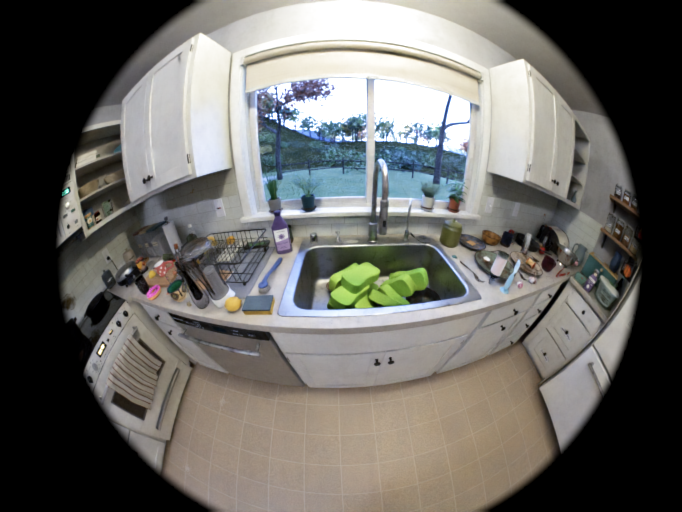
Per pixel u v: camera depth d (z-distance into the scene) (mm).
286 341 574
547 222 1021
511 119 492
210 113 473
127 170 355
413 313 542
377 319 530
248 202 881
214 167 618
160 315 542
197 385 795
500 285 612
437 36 373
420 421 741
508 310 605
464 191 961
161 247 807
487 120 637
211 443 429
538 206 935
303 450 586
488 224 1030
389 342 602
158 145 371
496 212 978
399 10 281
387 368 762
